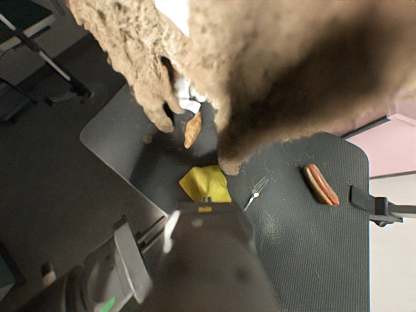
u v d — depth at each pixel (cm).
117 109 51.8
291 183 38.8
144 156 43.6
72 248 105.0
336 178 39.0
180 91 46.7
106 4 14.1
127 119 49.8
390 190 67.3
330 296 29.1
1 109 146.2
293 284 30.1
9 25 78.0
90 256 15.6
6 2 102.2
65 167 132.3
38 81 181.6
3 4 101.0
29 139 146.6
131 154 44.0
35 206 118.4
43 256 103.5
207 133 46.4
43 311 11.6
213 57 13.2
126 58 20.5
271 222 35.0
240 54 10.6
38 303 12.0
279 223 34.9
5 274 89.0
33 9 96.3
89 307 13.3
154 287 5.4
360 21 6.2
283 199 37.2
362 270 30.7
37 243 107.1
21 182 127.5
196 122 42.9
